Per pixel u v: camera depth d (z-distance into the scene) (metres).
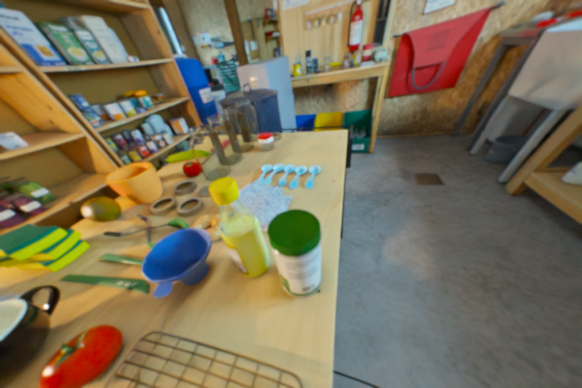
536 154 1.465
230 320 0.326
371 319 1.057
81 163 1.783
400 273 1.225
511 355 0.923
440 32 1.942
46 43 1.425
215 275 0.395
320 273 0.328
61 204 1.460
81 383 0.279
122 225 0.569
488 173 1.837
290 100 2.097
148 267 0.354
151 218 0.576
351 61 2.164
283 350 0.285
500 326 0.994
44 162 1.654
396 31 2.071
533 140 1.507
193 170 0.706
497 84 2.169
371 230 1.510
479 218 1.470
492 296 1.087
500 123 2.075
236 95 1.113
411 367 0.909
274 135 0.961
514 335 0.969
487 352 0.931
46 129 1.603
